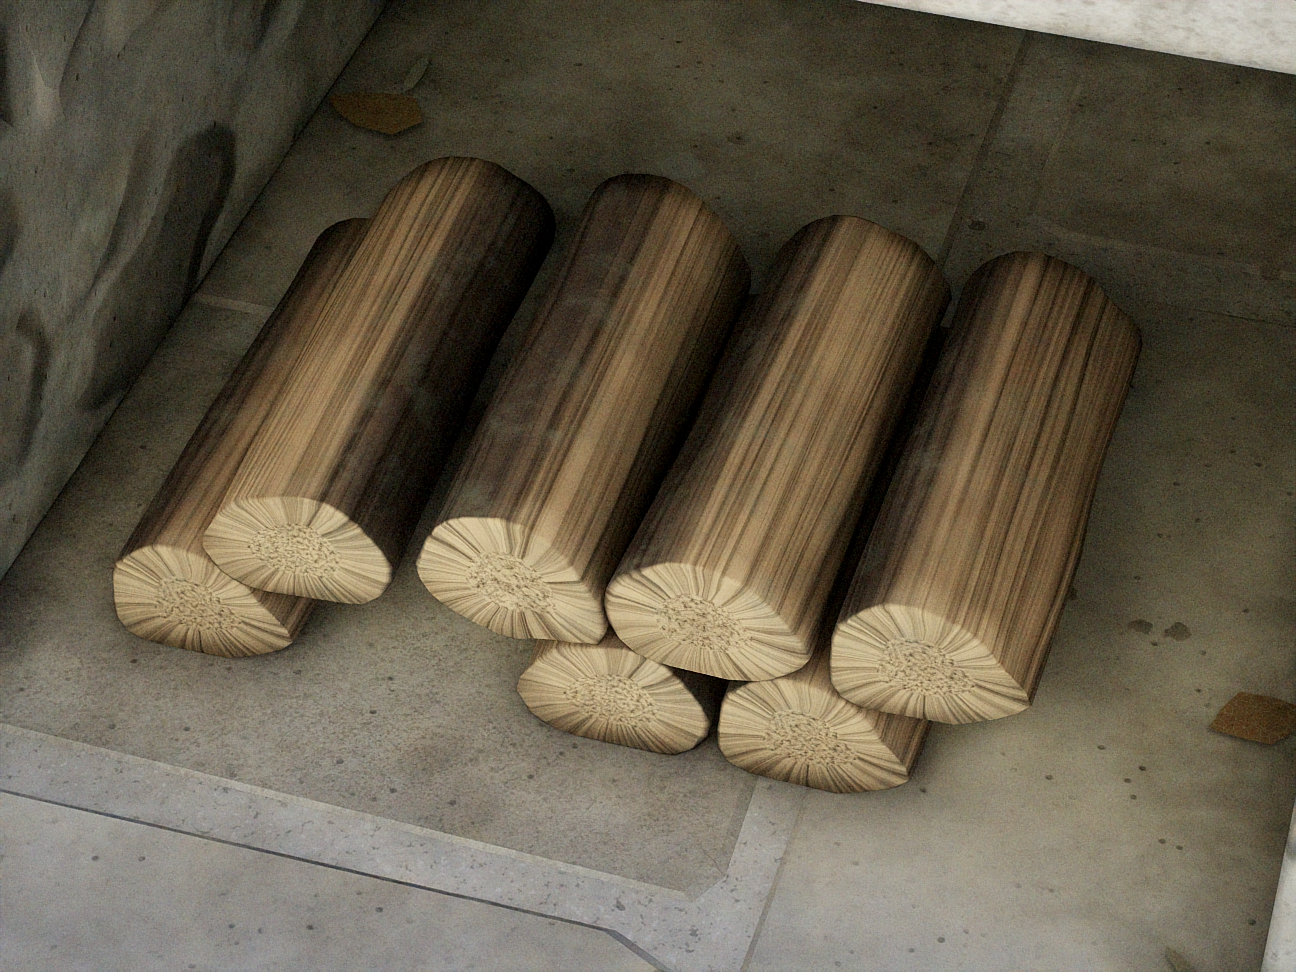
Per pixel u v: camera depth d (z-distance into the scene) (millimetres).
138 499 2016
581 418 1842
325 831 1811
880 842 1805
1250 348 2142
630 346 1900
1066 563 1818
